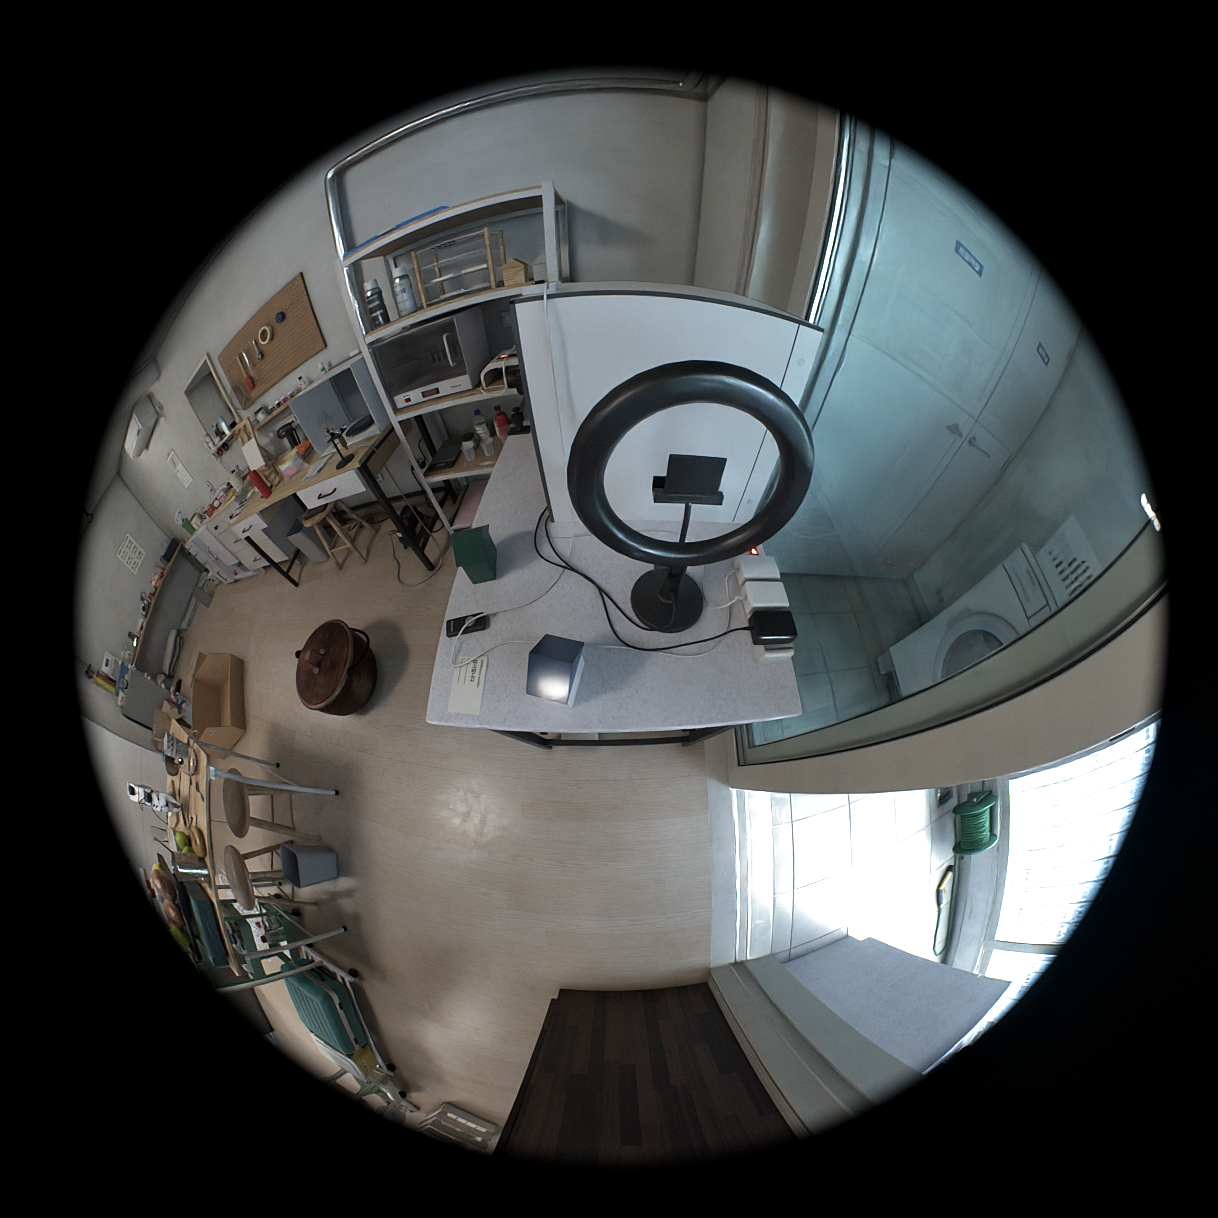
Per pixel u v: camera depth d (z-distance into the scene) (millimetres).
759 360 295
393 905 681
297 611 1316
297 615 1302
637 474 483
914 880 666
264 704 1010
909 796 887
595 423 220
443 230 386
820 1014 229
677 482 300
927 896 590
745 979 518
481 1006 484
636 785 1006
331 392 782
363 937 546
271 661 1143
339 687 856
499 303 770
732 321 252
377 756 991
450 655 448
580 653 380
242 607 1328
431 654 1222
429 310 541
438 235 403
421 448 1348
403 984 458
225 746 760
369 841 806
